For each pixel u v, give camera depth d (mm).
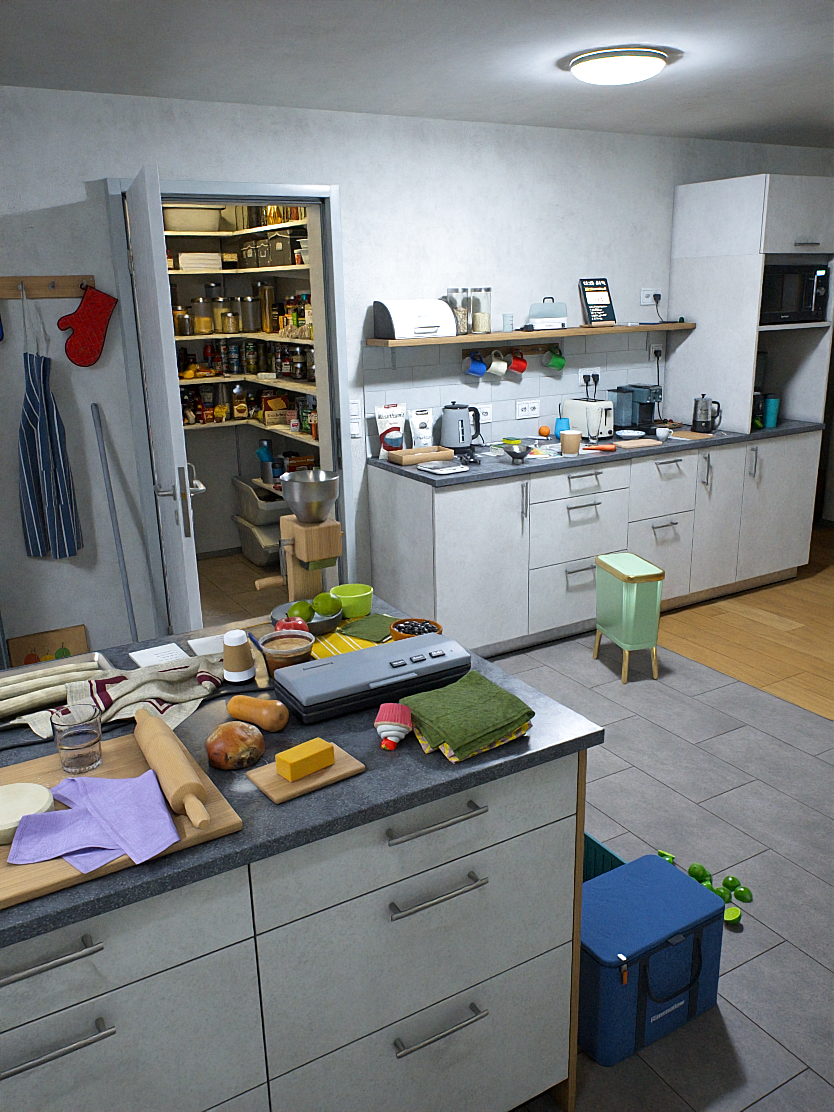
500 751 1599
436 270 4288
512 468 4012
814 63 3205
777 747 3433
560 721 1703
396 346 4031
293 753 1514
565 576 4330
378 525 4345
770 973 2323
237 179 3730
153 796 1410
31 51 2796
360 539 4431
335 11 2462
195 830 1356
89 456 3698
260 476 6007
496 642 4212
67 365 3574
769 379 5254
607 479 4317
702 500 4681
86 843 1312
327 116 3855
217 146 3660
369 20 2553
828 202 4622
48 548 3679
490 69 3178
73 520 3663
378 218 4080
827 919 2512
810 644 4380
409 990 1614
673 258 4966
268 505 5524
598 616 4169
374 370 4242
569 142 4488
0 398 3482
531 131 4366
